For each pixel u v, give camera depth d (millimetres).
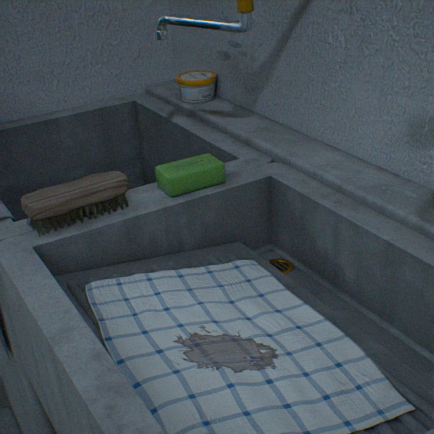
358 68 1022
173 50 1560
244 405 689
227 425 659
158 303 870
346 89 1060
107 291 887
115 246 971
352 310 943
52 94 1458
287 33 1155
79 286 902
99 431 607
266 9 1190
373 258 895
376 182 980
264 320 842
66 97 1476
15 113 1432
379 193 946
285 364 759
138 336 795
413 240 855
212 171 1032
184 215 1013
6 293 925
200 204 1021
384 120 1004
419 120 941
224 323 835
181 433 644
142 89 1560
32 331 805
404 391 730
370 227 893
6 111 1421
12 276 839
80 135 1453
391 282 875
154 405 682
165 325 820
